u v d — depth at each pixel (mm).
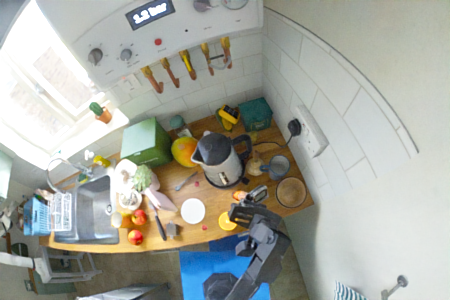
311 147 420
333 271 464
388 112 163
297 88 442
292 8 281
